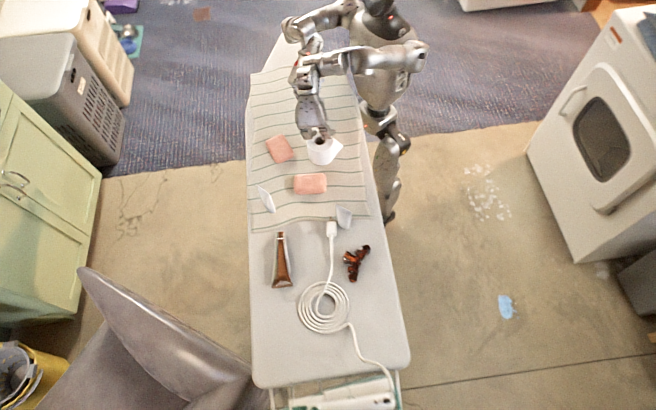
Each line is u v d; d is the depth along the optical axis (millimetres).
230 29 2854
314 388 1717
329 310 983
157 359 1149
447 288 1900
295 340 952
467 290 1891
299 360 930
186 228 2111
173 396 1291
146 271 2005
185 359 1119
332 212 1110
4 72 1844
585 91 1605
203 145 2364
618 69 1462
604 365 1711
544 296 1861
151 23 2925
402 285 1916
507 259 1955
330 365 922
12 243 1520
